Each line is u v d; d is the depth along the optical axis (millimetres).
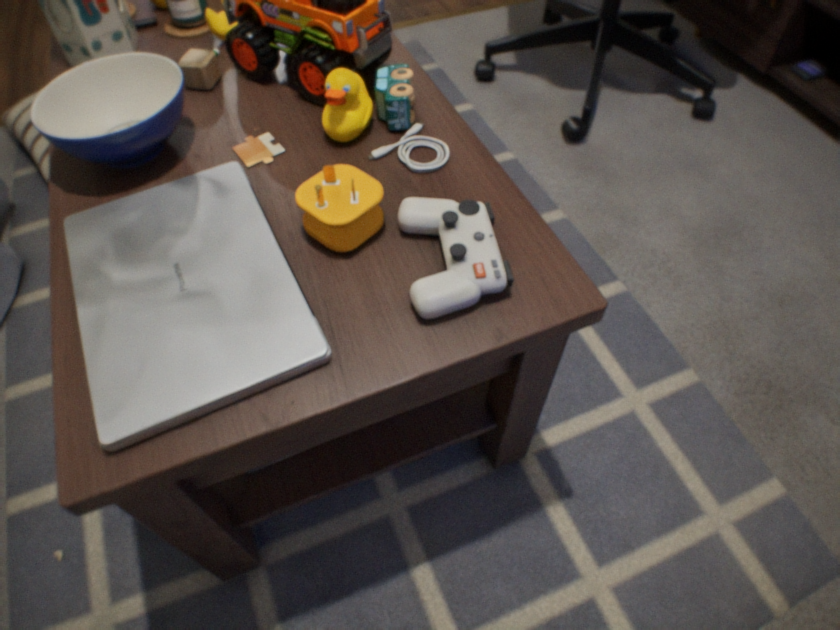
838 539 845
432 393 663
